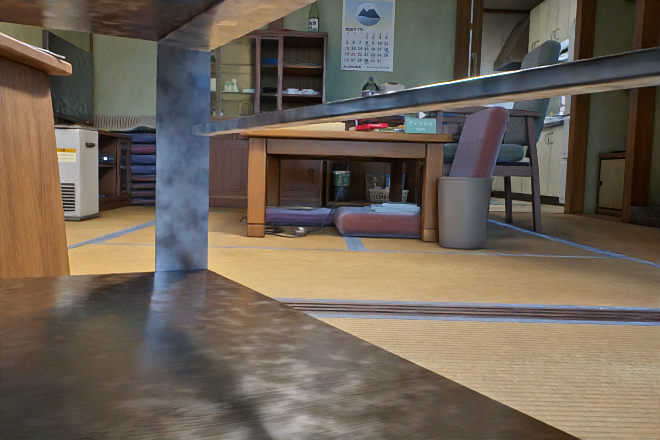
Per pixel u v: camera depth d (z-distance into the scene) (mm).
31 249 1044
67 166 3154
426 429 286
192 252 719
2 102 970
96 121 4693
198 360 379
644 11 4156
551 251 2471
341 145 2650
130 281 633
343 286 1570
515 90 285
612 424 733
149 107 5124
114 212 3865
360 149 2653
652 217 3975
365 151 2654
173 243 708
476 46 5254
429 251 2351
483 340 1091
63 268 1171
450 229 2459
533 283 1702
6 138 977
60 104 3791
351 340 434
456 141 3458
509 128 3803
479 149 2801
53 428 275
